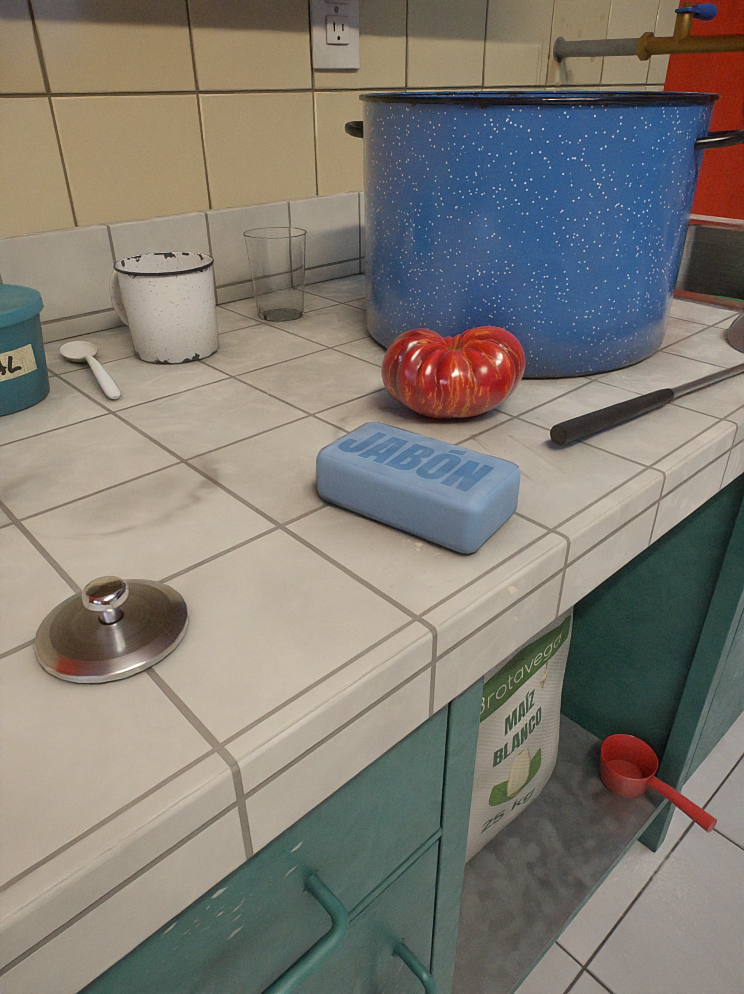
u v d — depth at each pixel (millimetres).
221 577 362
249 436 505
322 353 657
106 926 246
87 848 234
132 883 247
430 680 341
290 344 680
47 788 254
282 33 761
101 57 651
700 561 901
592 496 430
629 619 1019
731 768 1270
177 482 448
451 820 494
